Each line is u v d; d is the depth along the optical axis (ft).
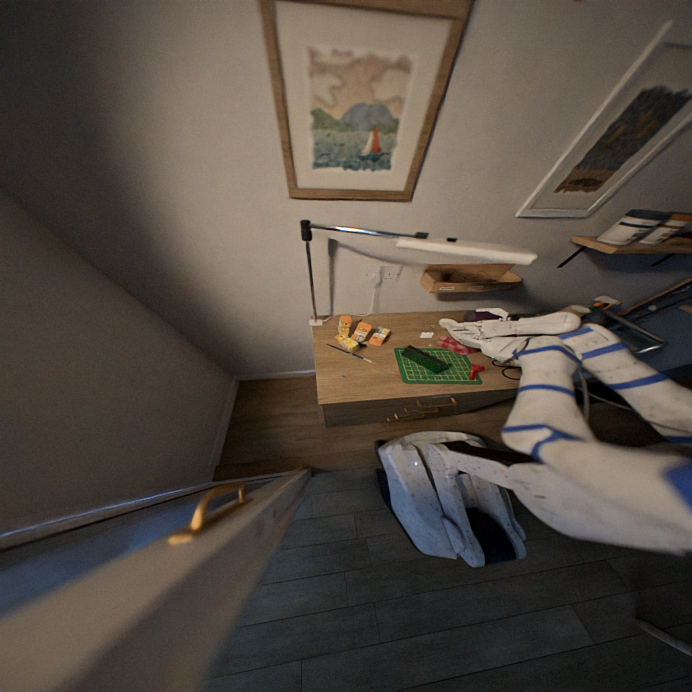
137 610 0.376
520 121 1.370
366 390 2.066
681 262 2.790
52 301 1.651
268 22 0.958
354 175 1.538
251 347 3.767
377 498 3.469
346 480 3.646
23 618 0.398
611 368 1.409
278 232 1.890
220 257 2.063
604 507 1.012
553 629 2.550
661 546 0.847
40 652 0.308
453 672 2.315
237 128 1.276
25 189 1.443
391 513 3.329
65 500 1.603
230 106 1.194
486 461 1.875
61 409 1.637
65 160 1.331
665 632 2.408
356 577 2.812
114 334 2.128
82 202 1.542
